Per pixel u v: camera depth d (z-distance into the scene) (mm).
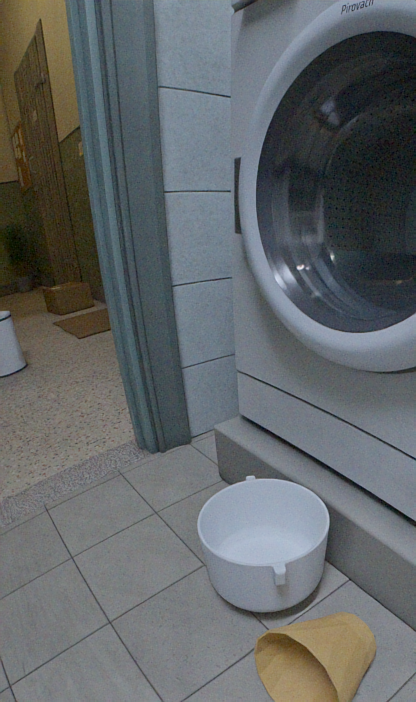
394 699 567
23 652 552
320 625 502
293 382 627
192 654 590
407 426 513
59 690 520
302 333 491
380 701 564
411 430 512
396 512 637
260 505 686
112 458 932
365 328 433
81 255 2306
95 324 1892
